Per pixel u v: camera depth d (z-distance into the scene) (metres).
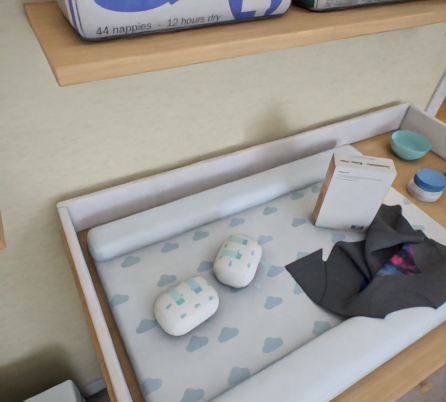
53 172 0.666
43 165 0.647
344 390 0.538
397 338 0.559
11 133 0.583
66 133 0.629
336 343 0.543
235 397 0.482
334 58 0.833
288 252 0.702
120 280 0.634
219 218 0.749
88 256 0.698
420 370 0.579
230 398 0.482
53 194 0.697
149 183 0.745
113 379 0.462
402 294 0.612
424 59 1.009
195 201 0.743
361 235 0.746
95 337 0.585
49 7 0.472
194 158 0.821
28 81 0.545
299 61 0.786
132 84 0.630
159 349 0.552
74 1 0.358
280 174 0.823
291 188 0.817
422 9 0.571
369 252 0.679
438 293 0.616
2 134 0.577
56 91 0.575
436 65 1.058
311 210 0.790
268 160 0.891
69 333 1.025
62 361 1.102
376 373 0.572
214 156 0.848
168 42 0.411
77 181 0.705
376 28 0.526
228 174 0.851
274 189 0.796
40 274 0.819
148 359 0.540
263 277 0.657
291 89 0.830
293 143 0.896
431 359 0.594
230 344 0.564
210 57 0.423
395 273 0.642
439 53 1.026
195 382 0.521
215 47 0.417
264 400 0.481
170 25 0.422
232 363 0.543
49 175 0.666
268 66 0.753
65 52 0.375
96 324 0.513
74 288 0.908
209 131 0.790
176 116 0.721
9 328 0.885
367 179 0.651
